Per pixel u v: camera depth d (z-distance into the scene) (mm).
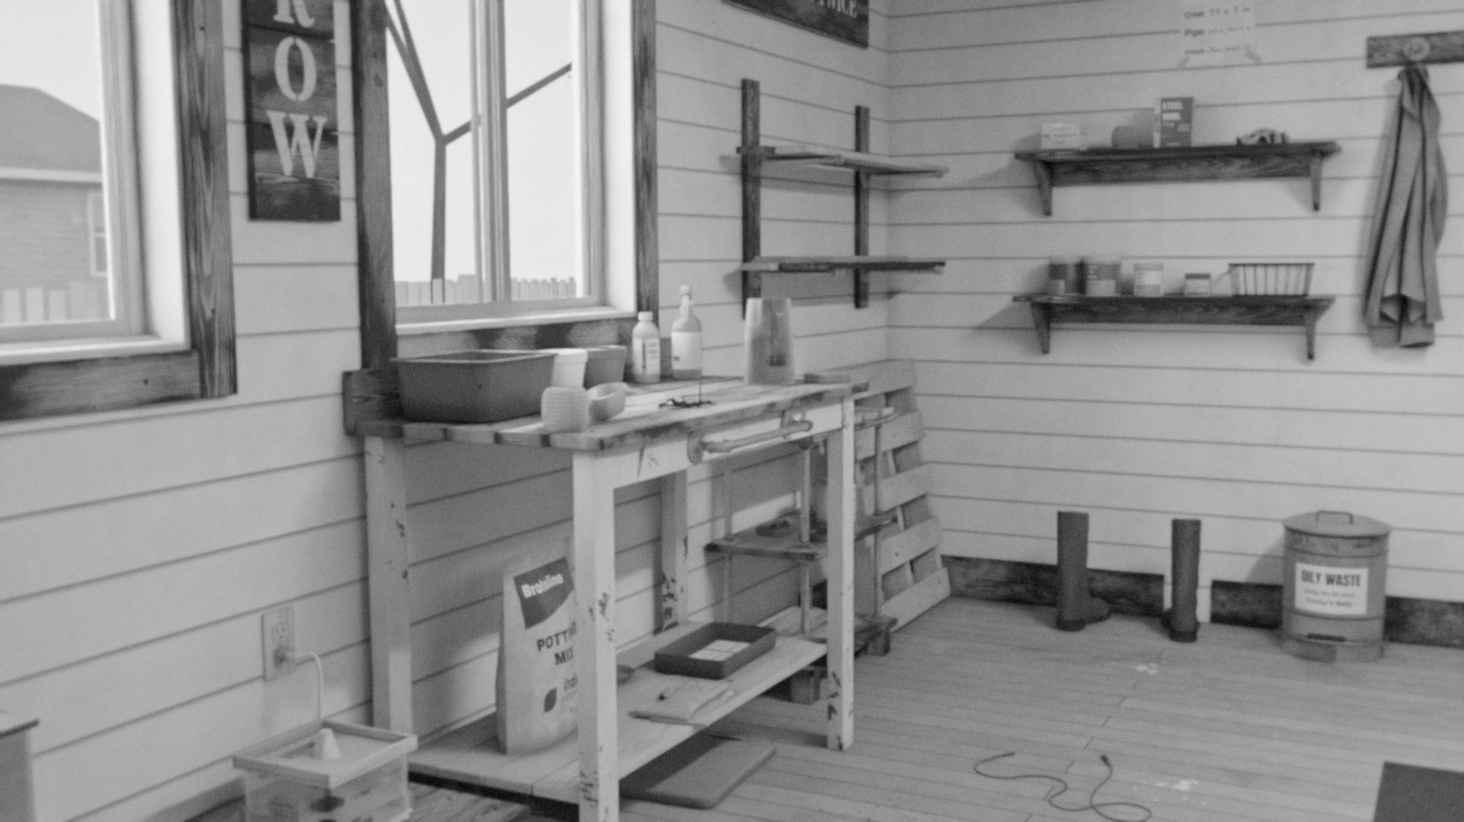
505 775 2533
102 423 2124
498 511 3002
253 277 2373
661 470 2577
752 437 2760
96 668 2133
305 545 2507
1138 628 4482
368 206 2583
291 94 2406
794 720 3611
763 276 3952
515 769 2562
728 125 3839
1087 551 4471
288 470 2463
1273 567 4450
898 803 3059
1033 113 4645
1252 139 4195
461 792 2573
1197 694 3806
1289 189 4324
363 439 2626
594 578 2388
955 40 4737
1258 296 4232
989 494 4837
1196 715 3632
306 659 2521
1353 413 4305
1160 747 3398
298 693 2507
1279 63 4302
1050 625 4525
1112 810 3014
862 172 4615
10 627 2004
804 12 4191
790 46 4158
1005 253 4732
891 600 4403
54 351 2047
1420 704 3711
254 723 2418
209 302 2269
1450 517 4215
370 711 2675
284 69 2390
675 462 2621
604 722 2432
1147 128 4491
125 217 2240
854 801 3072
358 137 2565
